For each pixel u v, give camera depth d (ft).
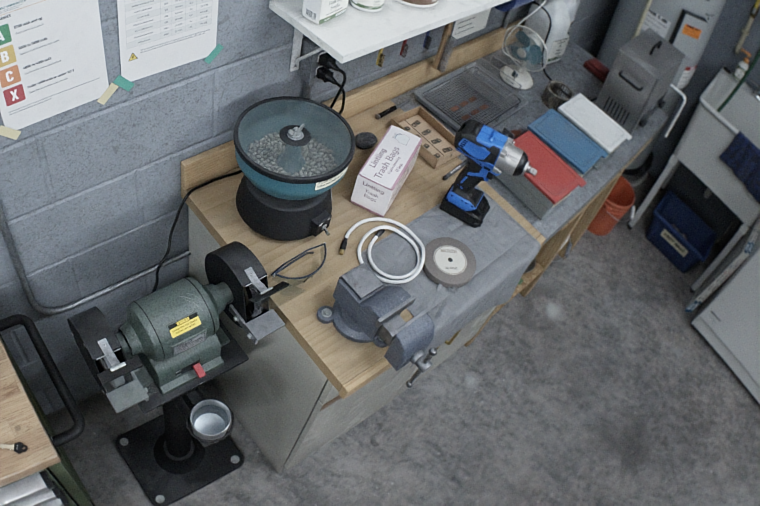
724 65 6.768
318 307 4.128
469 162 4.353
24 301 4.871
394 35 3.853
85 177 4.331
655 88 4.766
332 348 3.892
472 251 4.409
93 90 3.858
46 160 4.035
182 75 4.192
